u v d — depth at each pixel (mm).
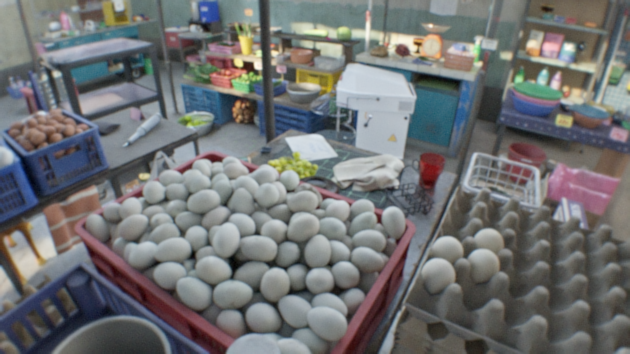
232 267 635
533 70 3472
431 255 445
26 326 245
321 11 4434
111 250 684
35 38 4976
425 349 436
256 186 733
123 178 2782
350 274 567
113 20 4794
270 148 1296
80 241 1319
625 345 347
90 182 1338
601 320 386
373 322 646
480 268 425
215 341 493
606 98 3183
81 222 685
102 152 1360
